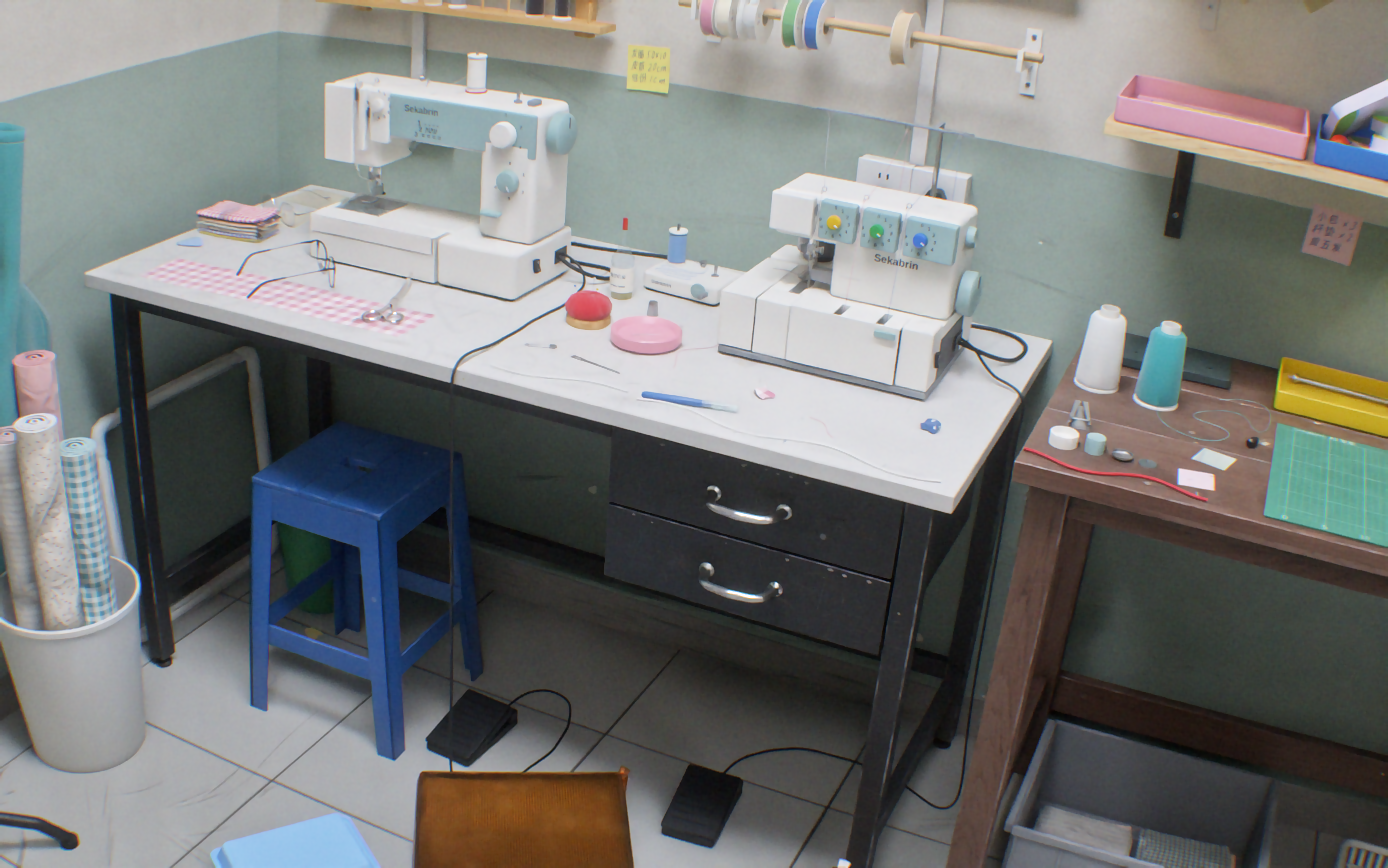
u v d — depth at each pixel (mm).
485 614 2750
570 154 2405
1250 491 1651
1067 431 1743
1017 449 2267
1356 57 1826
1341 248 1933
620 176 2381
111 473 2442
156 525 2378
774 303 1953
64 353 2264
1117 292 2105
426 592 2531
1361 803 2222
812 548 1819
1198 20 1904
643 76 2295
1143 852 2165
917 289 1929
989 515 2258
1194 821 2223
